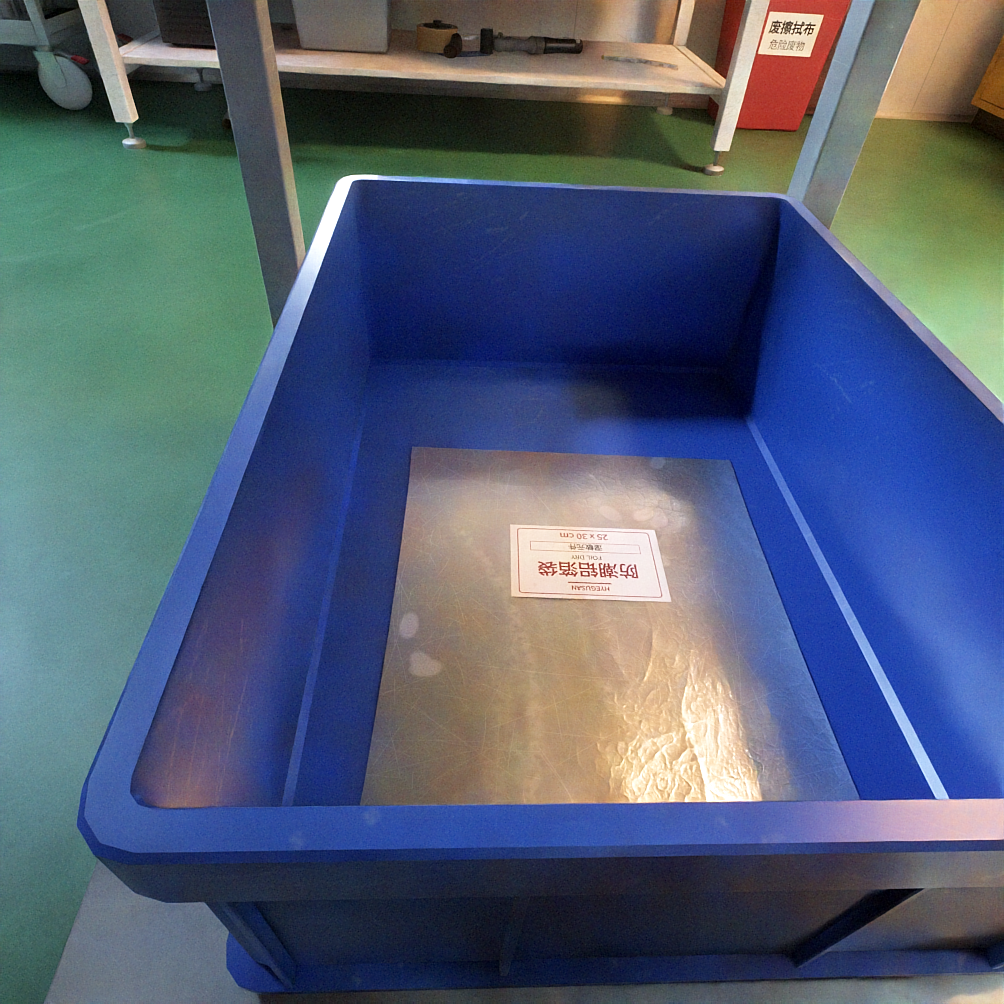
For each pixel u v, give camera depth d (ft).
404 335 1.901
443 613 1.292
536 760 1.087
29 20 5.686
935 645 1.112
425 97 6.748
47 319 3.250
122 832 0.516
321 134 5.660
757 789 1.072
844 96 1.908
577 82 5.033
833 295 1.433
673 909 0.740
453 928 0.767
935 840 0.541
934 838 0.543
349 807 0.538
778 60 6.045
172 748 0.619
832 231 4.630
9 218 4.087
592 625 1.289
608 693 1.183
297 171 4.962
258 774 0.893
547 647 1.248
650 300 1.847
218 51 1.792
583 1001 0.905
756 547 1.474
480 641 1.249
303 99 6.451
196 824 0.523
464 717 1.137
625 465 1.659
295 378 1.061
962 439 1.059
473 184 1.622
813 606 1.368
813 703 1.196
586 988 0.915
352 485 1.564
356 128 5.840
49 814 1.599
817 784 1.083
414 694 1.166
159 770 0.592
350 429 1.608
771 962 0.900
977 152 6.306
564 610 1.314
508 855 0.522
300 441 1.101
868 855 0.542
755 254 1.762
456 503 1.521
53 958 1.393
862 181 5.481
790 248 1.624
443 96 6.815
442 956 0.860
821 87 6.937
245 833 0.520
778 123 6.436
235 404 2.825
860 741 1.154
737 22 5.985
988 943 0.904
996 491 0.991
